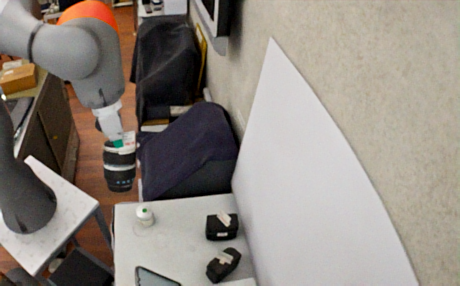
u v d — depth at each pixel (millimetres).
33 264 882
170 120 1414
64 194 1093
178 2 1918
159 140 1222
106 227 1192
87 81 532
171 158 1112
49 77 1933
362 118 394
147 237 918
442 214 239
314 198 534
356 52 383
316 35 488
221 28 880
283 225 662
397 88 308
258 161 811
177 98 1434
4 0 461
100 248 2011
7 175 787
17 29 459
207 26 975
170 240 913
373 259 358
